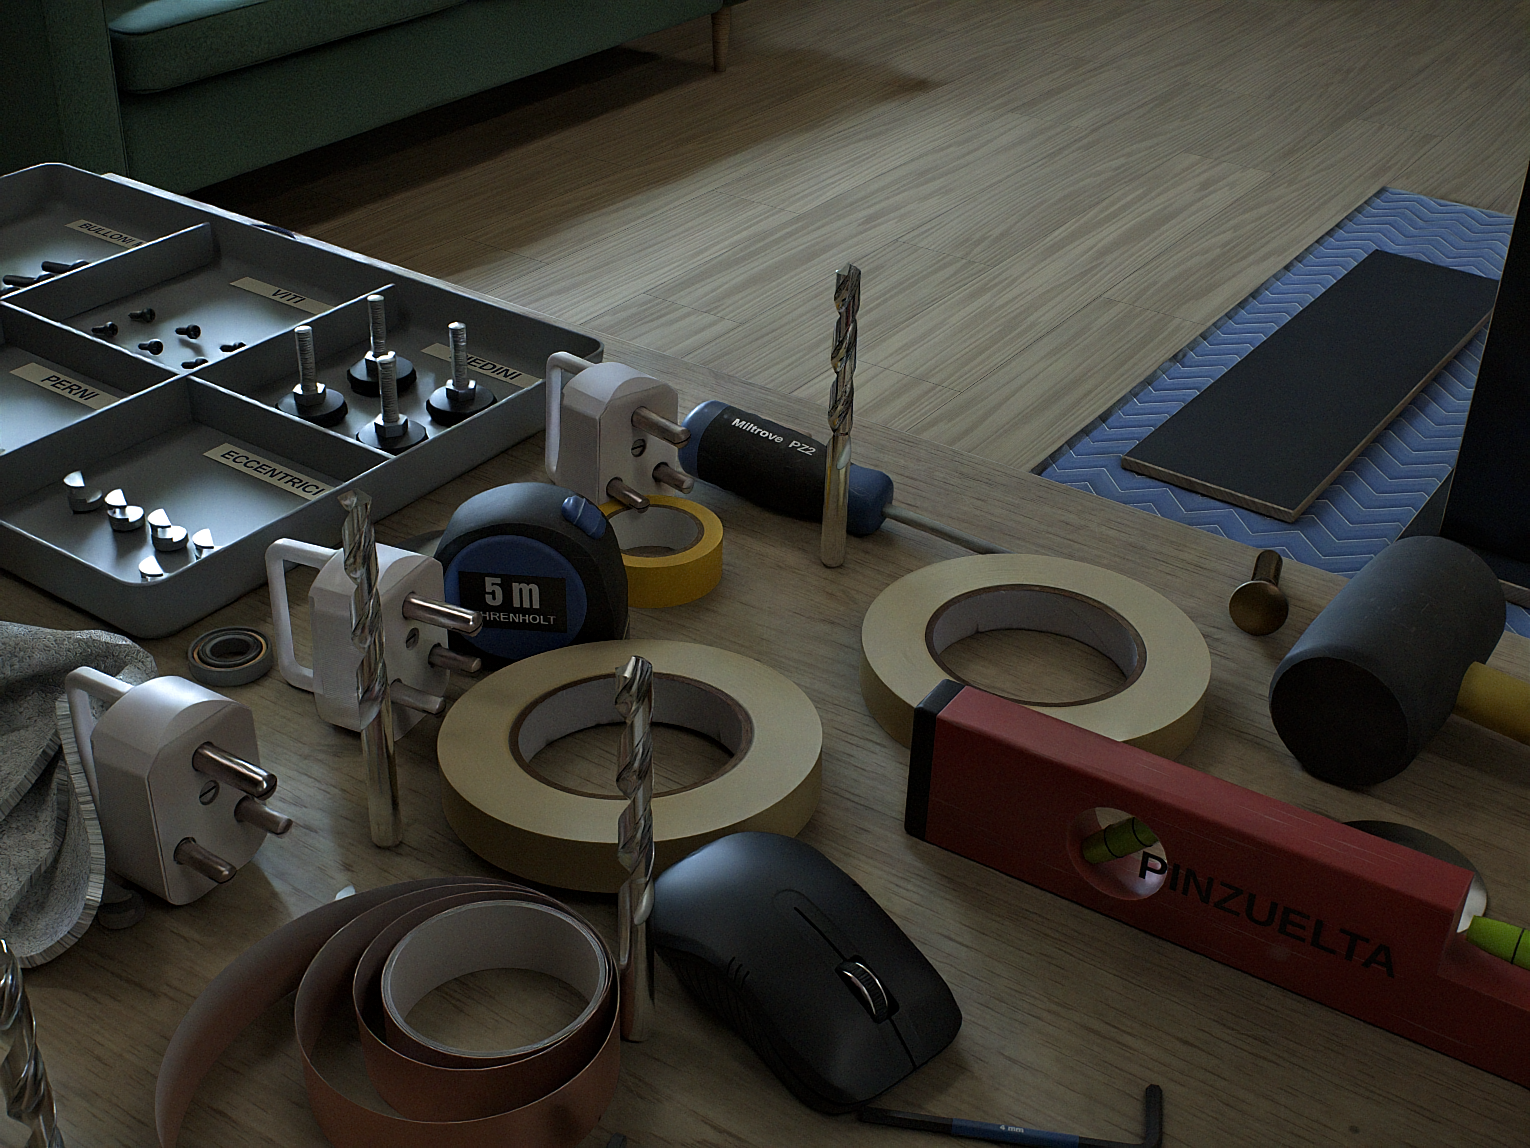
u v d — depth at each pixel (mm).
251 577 738
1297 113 3842
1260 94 3947
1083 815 603
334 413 861
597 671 671
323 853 613
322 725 673
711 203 3268
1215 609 760
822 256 3073
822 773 659
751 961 532
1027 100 3848
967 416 2587
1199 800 568
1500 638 748
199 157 2814
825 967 532
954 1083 536
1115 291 2989
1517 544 2231
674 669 673
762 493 808
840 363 734
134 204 1054
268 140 2917
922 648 694
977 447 2508
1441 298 2953
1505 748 684
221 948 573
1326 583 781
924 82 3931
